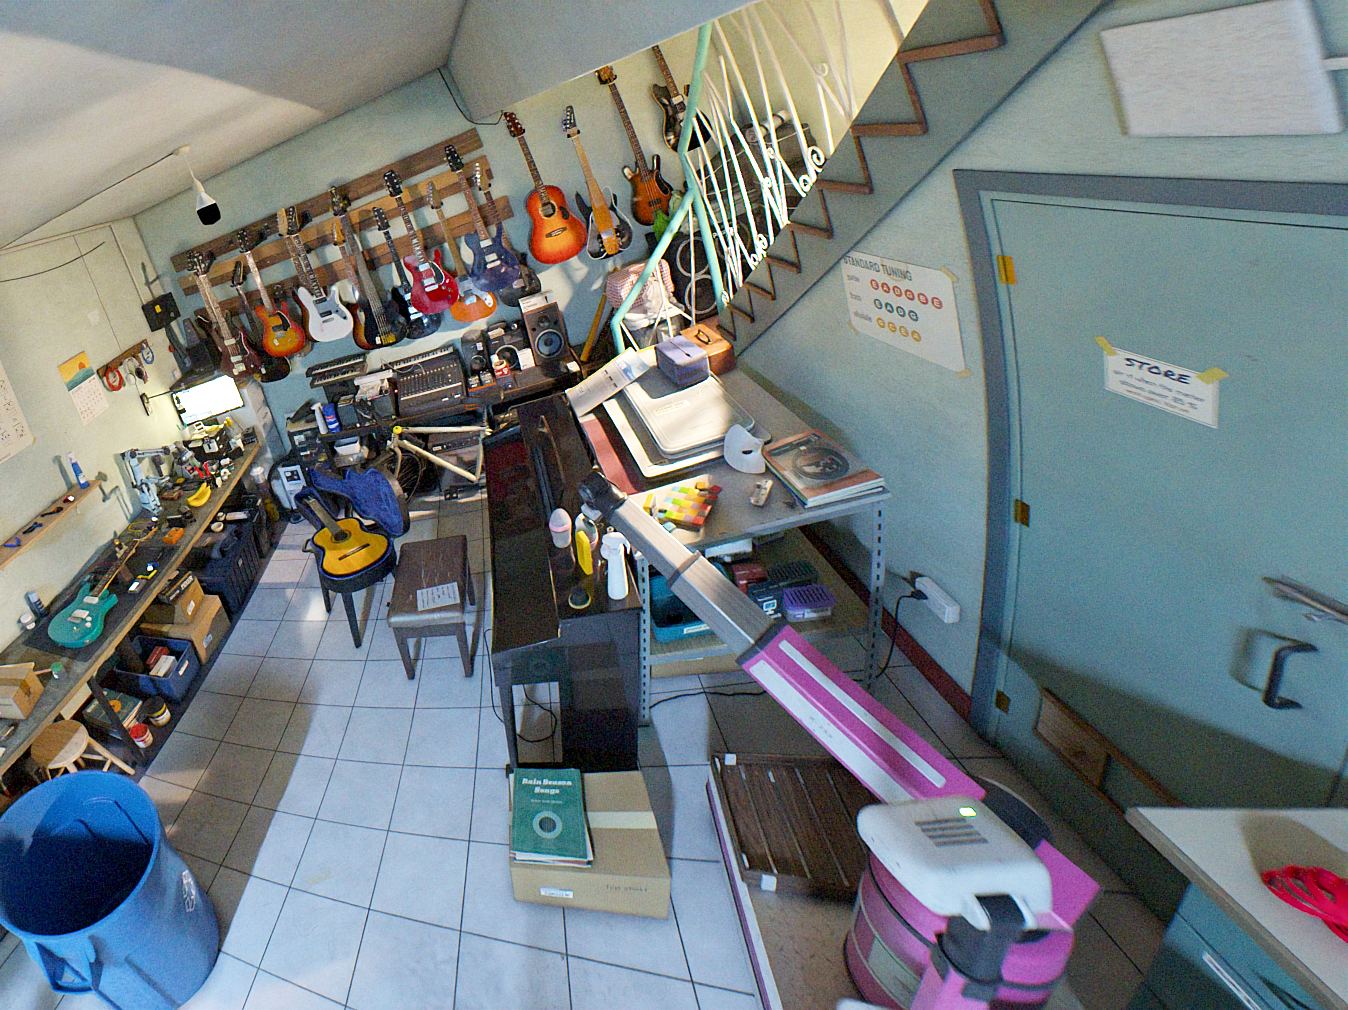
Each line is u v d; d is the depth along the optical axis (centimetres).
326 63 177.1
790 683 36.4
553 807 73.9
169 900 84.3
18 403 291.8
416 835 100.6
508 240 288.2
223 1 95.1
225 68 139.9
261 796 145.5
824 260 80.3
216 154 297.1
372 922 78.0
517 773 90.1
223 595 284.1
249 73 153.9
